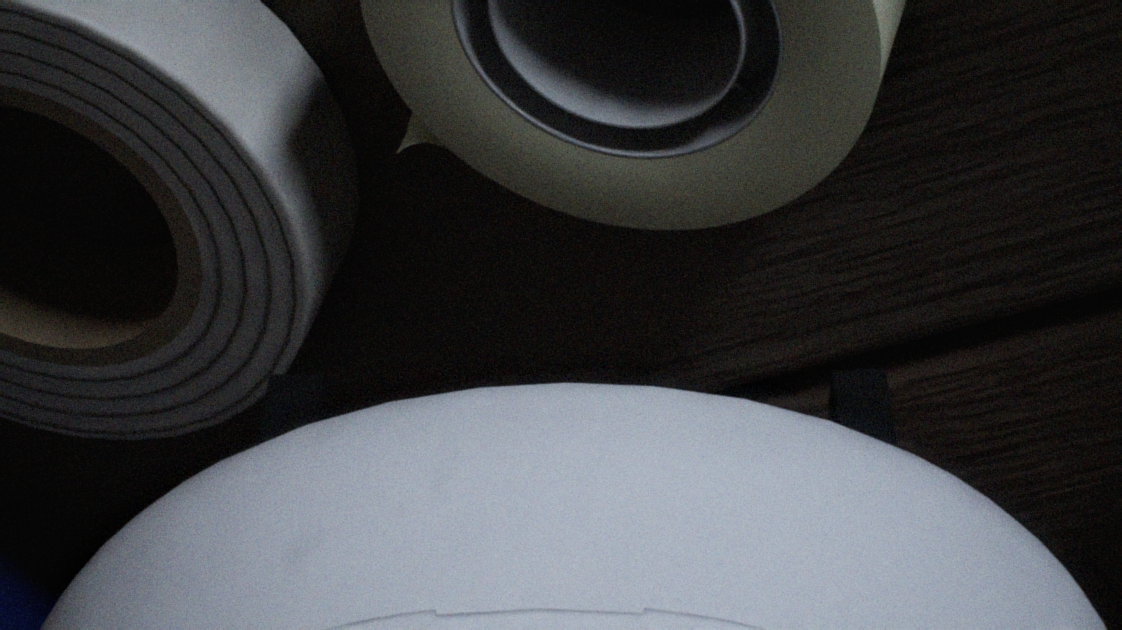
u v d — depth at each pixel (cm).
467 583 17.1
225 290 34.9
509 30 31.4
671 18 32.9
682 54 32.3
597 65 32.2
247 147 33.2
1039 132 32.6
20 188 37.5
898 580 17.7
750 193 31.7
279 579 17.6
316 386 22.5
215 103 33.0
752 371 36.3
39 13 32.6
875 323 35.2
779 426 19.1
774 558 17.5
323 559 17.6
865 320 35.2
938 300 34.7
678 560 17.3
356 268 36.9
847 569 17.6
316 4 34.1
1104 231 33.3
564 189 32.4
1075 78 32.0
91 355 36.3
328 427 19.4
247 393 36.0
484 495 17.9
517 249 35.9
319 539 17.9
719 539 17.6
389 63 31.8
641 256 35.5
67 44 32.9
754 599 17.0
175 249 37.1
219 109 33.0
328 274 35.3
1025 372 35.2
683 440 18.6
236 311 35.1
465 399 19.3
